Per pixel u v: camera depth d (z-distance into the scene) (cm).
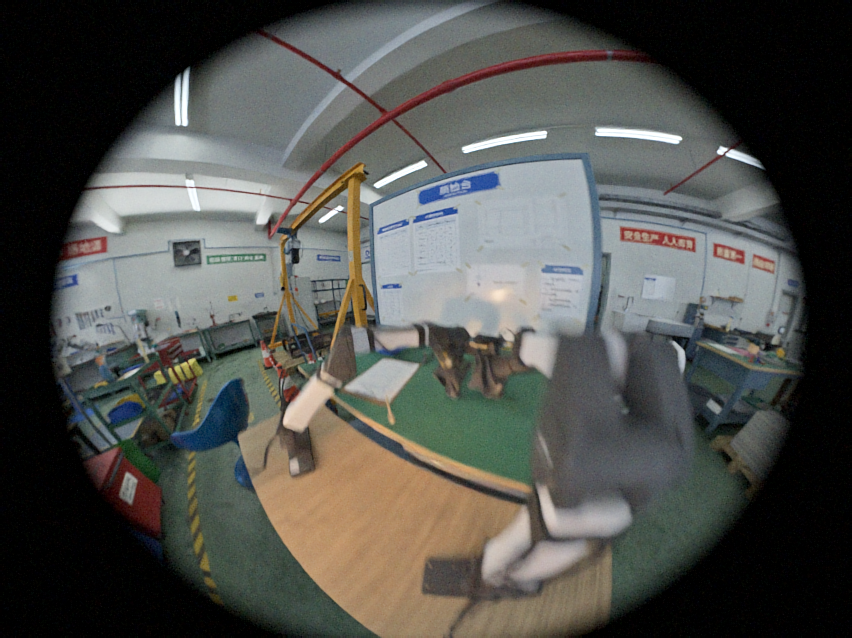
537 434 9.3
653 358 5.4
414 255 95.4
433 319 102.2
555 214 52.0
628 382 7.1
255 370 188.4
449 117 92.9
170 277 123.7
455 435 37.2
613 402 5.4
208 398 104.7
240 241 239.5
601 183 149.1
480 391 55.8
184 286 154.4
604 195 149.1
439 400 52.2
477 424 40.5
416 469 31.0
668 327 128.6
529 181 51.3
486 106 71.7
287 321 359.9
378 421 42.4
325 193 125.3
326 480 25.1
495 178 58.0
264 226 276.9
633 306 193.0
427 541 14.0
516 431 36.0
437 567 8.9
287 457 28.6
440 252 86.6
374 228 104.9
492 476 24.7
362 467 30.5
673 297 138.3
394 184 245.5
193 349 174.7
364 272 524.8
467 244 77.8
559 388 8.1
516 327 77.9
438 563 9.6
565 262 57.3
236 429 48.0
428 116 91.9
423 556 11.1
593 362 6.8
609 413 5.2
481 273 79.1
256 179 102.9
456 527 16.6
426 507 21.3
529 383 57.4
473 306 86.7
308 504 18.1
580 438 5.2
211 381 137.1
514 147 131.6
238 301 269.6
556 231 54.7
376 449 36.6
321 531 13.1
